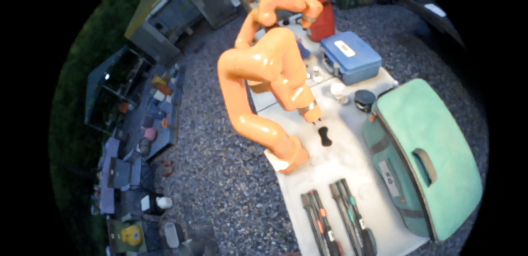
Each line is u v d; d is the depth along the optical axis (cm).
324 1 50.4
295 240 114.2
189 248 124.8
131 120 431.7
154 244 167.8
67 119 448.9
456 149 19.6
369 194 46.4
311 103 48.7
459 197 15.9
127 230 125.1
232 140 176.3
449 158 20.5
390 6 146.6
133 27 216.3
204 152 188.9
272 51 25.4
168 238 155.0
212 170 173.9
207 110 215.2
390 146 34.7
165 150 231.3
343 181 50.3
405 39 122.0
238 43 62.0
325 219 48.3
